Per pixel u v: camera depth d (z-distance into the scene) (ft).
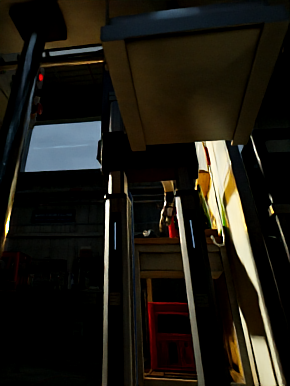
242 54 1.545
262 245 4.320
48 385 8.372
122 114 1.985
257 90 1.750
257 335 4.553
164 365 6.693
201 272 3.071
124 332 2.924
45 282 19.409
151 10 2.364
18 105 1.879
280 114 24.167
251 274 4.518
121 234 3.460
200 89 1.779
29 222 22.398
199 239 3.256
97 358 15.836
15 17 2.365
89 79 28.540
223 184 5.956
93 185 23.280
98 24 2.487
